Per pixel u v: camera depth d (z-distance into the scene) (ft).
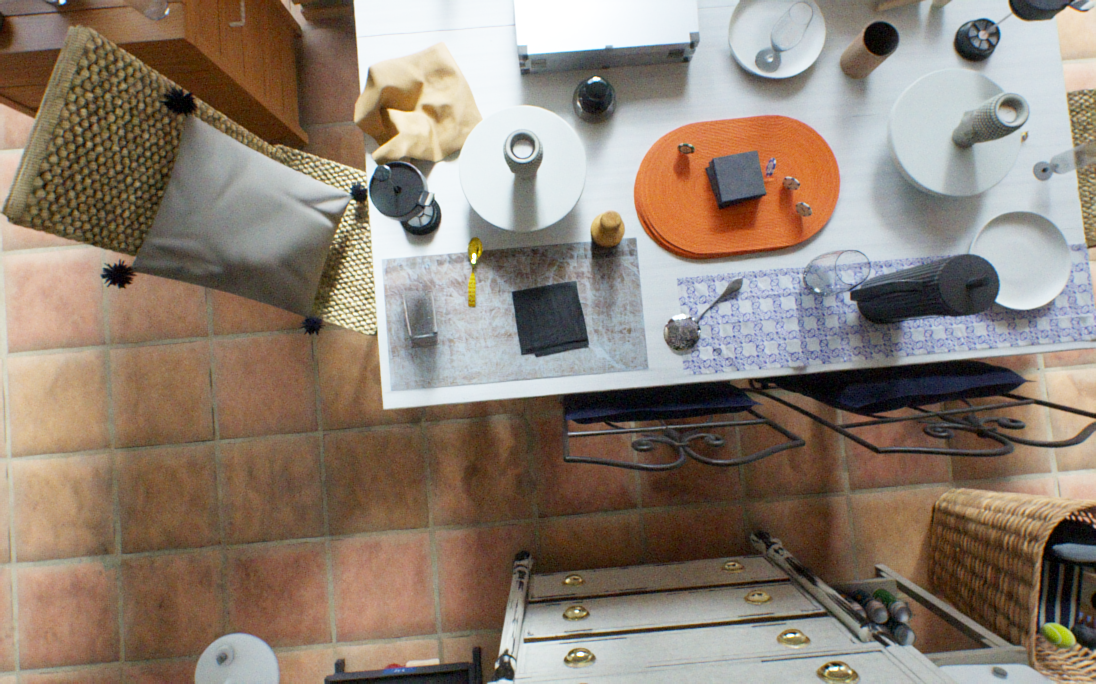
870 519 5.579
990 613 4.533
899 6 3.171
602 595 4.589
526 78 3.199
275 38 5.224
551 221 2.956
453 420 5.629
